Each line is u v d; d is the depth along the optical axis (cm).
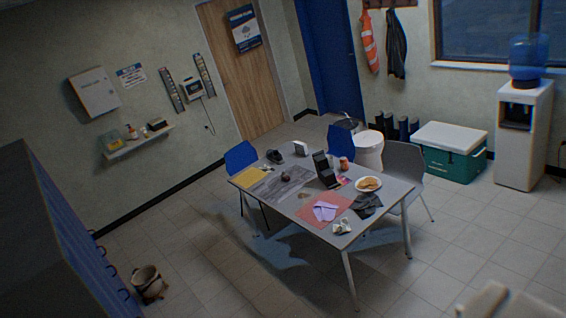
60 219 172.1
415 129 427.9
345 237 243.7
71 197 423.6
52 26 371.0
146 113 450.1
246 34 503.8
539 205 320.7
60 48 379.8
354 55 466.9
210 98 490.8
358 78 481.7
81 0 380.0
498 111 318.0
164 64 447.8
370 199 266.5
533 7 300.4
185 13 447.1
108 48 406.5
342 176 303.0
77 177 421.9
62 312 123.9
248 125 564.2
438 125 393.8
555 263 270.9
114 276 268.9
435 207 350.9
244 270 345.1
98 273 184.1
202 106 492.6
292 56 561.0
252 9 499.5
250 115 561.7
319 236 250.8
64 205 236.9
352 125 449.1
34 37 364.6
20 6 352.0
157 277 334.9
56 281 120.0
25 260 123.8
